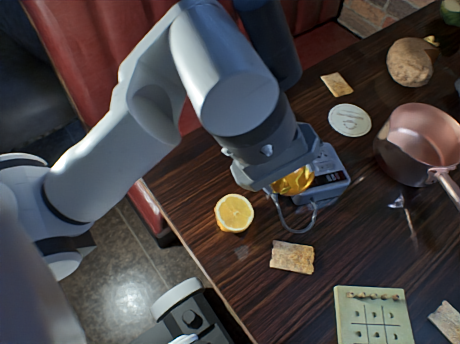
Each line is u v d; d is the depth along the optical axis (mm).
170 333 1036
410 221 649
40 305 72
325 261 597
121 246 1353
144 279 1290
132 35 922
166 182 663
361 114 791
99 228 1388
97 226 1392
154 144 290
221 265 582
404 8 1245
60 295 138
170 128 322
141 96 317
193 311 1025
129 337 1178
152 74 309
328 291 569
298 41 1403
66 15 781
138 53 297
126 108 282
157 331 1044
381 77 868
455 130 684
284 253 595
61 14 773
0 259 72
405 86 856
